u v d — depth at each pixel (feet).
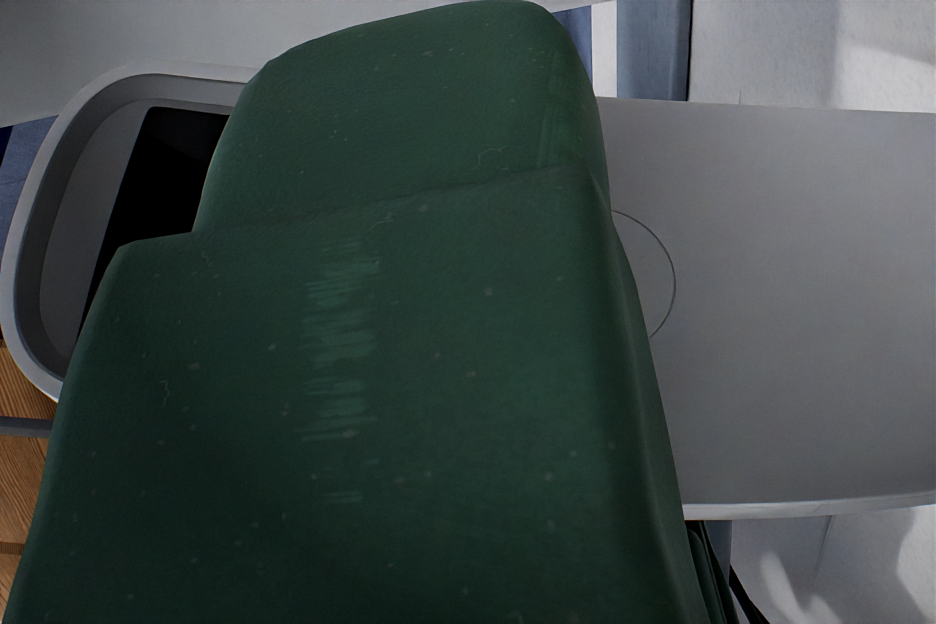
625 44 3.401
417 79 0.179
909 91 2.015
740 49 2.728
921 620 2.328
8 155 2.901
